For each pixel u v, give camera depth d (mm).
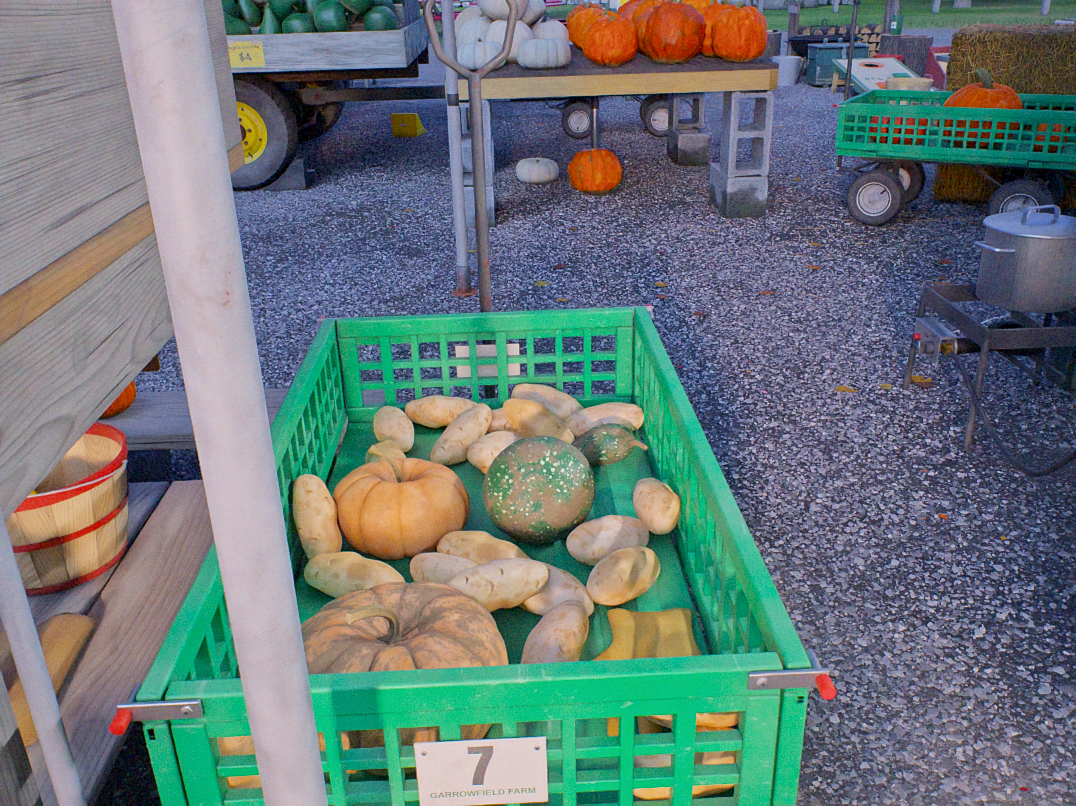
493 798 859
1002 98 3996
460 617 1001
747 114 7898
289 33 4995
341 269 3966
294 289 3724
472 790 854
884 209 4302
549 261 3996
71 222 964
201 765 833
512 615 1214
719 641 1092
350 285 3757
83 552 1493
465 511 1345
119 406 2057
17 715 1208
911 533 2003
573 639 1085
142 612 1450
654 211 4763
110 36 1082
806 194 5048
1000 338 2224
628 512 1439
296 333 3257
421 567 1237
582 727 1028
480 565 1144
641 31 4611
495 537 1385
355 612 922
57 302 928
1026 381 2713
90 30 1029
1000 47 4364
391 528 1278
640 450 1626
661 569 1299
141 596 1488
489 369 1750
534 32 4880
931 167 5606
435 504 1297
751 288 3574
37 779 1149
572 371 2873
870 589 1820
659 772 871
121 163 1097
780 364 2872
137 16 433
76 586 1518
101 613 1450
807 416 2541
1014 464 2072
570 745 843
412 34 5457
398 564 1328
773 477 2236
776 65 4314
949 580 1846
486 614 1037
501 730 1029
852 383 2732
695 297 3499
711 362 2911
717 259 3948
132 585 1516
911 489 2171
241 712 811
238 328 503
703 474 1142
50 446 981
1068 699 1541
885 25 11040
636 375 1732
